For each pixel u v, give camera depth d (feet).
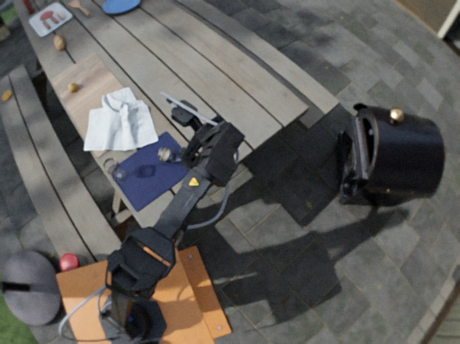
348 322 4.349
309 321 4.429
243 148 3.130
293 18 7.664
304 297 4.627
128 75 3.662
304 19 7.696
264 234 5.141
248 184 5.550
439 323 3.596
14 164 5.815
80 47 3.908
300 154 5.789
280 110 3.329
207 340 2.381
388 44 7.408
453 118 6.239
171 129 3.240
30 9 4.419
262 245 5.059
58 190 3.995
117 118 3.165
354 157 4.586
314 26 7.535
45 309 4.286
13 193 5.512
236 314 4.556
